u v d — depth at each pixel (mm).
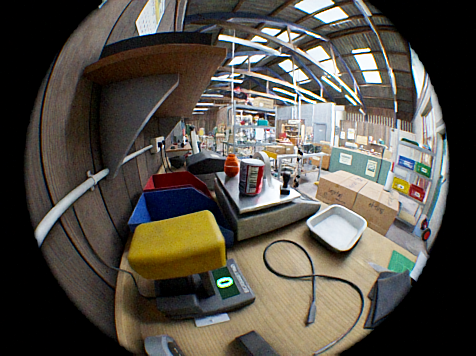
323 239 256
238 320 116
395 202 631
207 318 115
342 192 1210
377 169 2145
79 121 101
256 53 4469
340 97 6667
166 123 958
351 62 3370
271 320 110
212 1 1085
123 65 116
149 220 320
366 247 204
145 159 567
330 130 6796
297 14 1668
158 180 480
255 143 2863
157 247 95
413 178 1683
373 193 924
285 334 73
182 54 145
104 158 192
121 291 84
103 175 178
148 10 144
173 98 412
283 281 195
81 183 115
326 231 319
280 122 7560
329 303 108
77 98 78
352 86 4834
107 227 172
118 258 167
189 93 378
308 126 8442
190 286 144
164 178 489
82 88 82
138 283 149
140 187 457
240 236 307
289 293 163
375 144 3064
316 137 8047
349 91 4023
